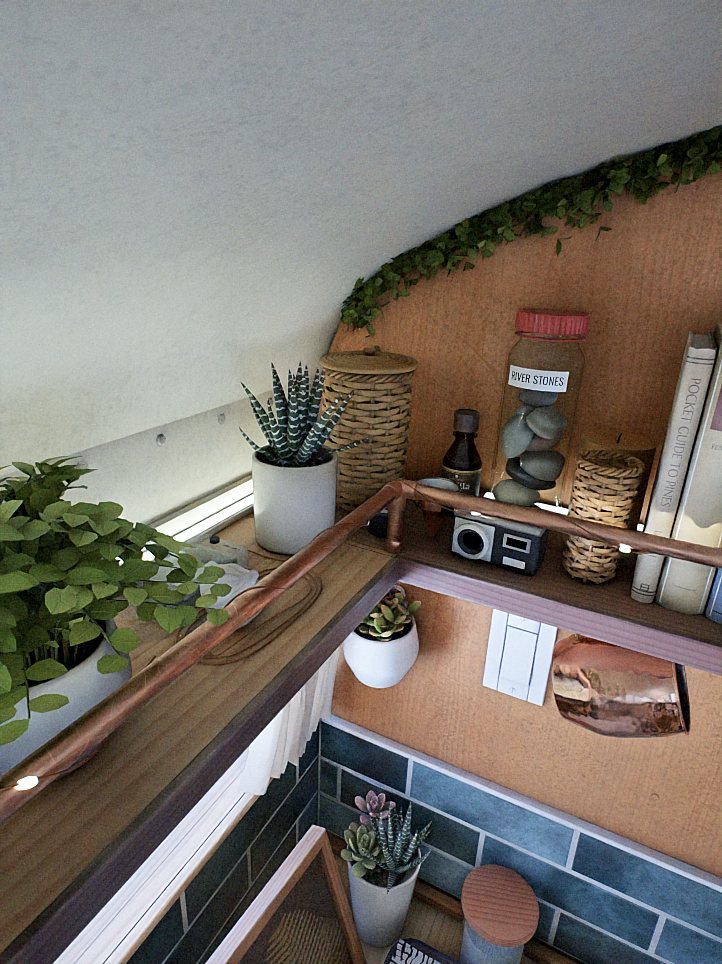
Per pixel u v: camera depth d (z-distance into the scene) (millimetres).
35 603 261
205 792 307
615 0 196
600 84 278
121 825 266
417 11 172
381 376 527
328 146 259
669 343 511
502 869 745
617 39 229
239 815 687
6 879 242
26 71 147
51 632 271
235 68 175
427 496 478
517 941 670
